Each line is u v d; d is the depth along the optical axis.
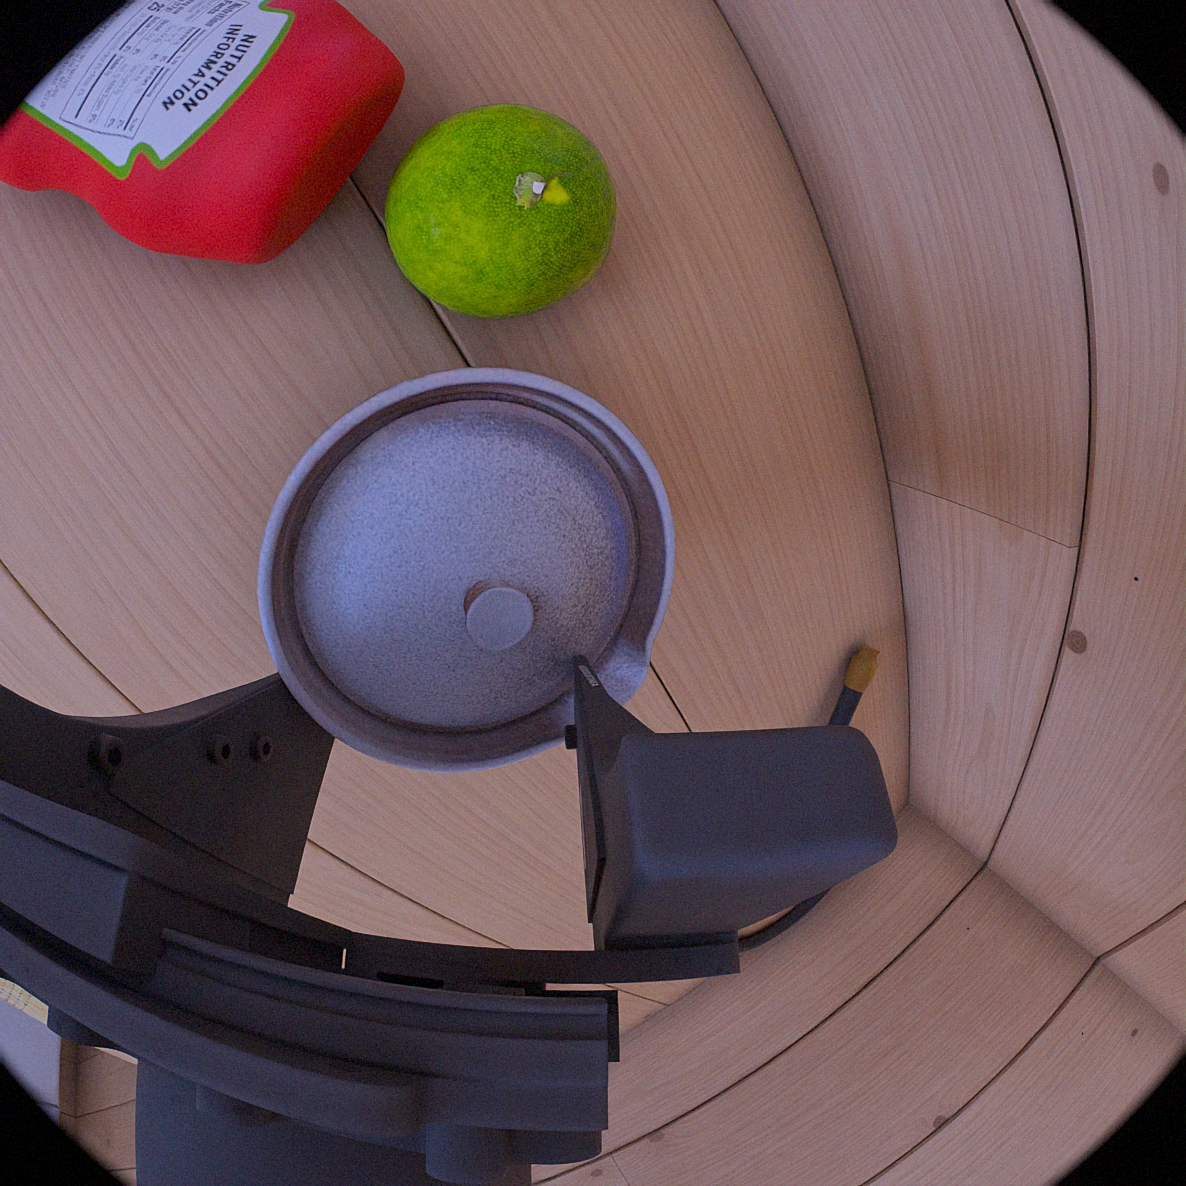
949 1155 0.207
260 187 0.074
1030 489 0.177
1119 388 0.114
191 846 0.076
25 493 0.102
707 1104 0.348
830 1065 0.331
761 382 0.201
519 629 0.119
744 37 0.130
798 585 0.256
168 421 0.119
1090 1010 0.230
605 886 0.061
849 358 0.216
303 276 0.121
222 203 0.074
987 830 0.362
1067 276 0.107
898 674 0.346
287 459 0.141
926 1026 0.315
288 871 0.109
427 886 0.231
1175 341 0.084
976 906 0.371
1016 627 0.229
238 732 0.095
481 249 0.101
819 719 0.317
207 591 0.143
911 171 0.130
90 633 0.127
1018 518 0.192
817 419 0.221
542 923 0.282
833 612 0.279
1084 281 0.106
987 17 0.060
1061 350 0.127
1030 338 0.137
